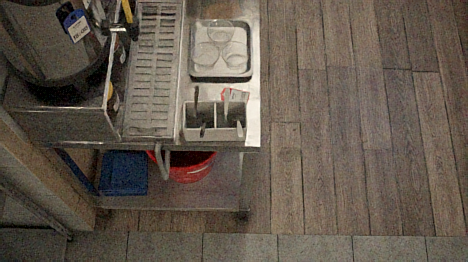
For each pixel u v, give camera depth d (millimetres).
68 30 912
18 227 1972
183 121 1229
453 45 2365
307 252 1964
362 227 2005
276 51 2345
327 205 2042
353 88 2266
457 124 2193
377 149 2144
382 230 2000
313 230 2000
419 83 2278
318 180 2086
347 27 2403
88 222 1913
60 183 1585
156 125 1276
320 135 2170
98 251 1963
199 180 1901
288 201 2049
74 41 947
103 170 1844
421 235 1991
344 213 2028
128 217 2020
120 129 1266
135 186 1802
